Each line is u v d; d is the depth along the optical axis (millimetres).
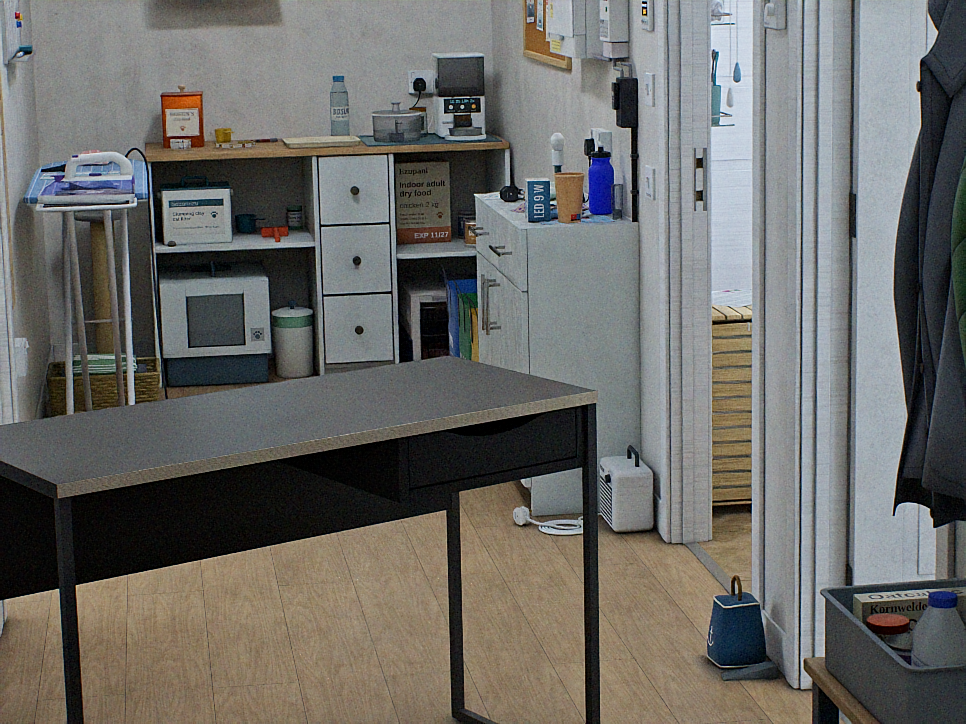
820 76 4562
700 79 5761
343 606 5493
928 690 3191
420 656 5100
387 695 4844
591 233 6173
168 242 8158
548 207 6246
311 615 5426
